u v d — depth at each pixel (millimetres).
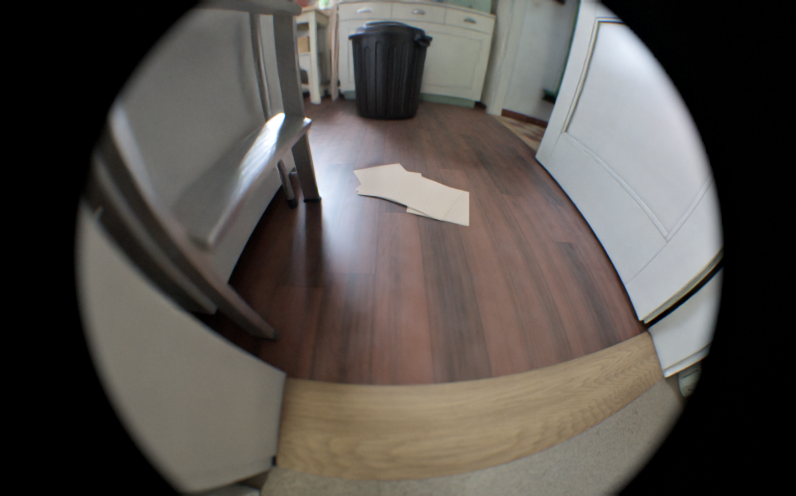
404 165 727
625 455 157
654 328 316
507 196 651
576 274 455
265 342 319
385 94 967
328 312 369
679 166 215
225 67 219
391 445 235
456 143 920
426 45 781
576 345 335
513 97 1417
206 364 130
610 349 318
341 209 551
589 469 167
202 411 108
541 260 478
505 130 1224
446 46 1172
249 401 182
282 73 301
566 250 509
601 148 505
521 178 755
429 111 1326
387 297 396
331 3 1039
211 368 136
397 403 276
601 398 252
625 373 274
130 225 129
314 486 182
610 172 474
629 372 273
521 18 837
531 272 452
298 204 560
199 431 96
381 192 600
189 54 132
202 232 159
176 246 135
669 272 269
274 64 365
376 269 435
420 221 536
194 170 231
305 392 274
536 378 297
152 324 82
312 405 263
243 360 188
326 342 333
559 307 393
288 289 391
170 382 86
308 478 190
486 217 567
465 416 264
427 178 676
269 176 478
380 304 386
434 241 495
